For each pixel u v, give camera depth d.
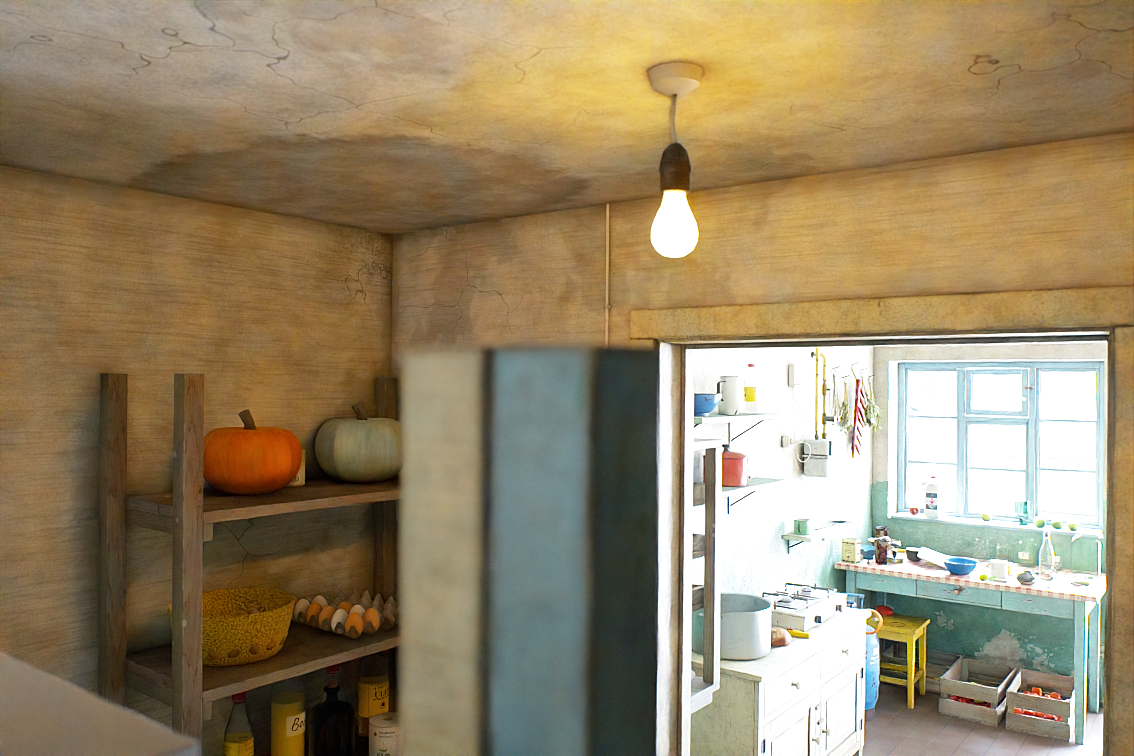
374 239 2.420
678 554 1.993
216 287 2.047
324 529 2.291
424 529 0.303
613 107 1.312
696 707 2.294
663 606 1.942
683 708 1.990
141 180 1.810
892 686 5.216
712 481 2.378
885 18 0.979
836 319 1.673
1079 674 4.360
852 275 1.670
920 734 4.489
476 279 2.271
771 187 1.774
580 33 1.034
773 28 1.012
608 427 0.267
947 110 1.303
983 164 1.529
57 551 1.768
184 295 1.985
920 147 1.508
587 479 0.261
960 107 1.288
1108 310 1.398
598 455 0.263
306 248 2.245
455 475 0.295
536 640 0.272
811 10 0.961
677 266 1.906
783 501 4.571
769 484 3.867
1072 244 1.443
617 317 2.000
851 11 0.962
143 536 1.909
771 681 3.336
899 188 1.618
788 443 4.522
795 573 4.699
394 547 2.414
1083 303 1.420
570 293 2.083
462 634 0.292
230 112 1.347
